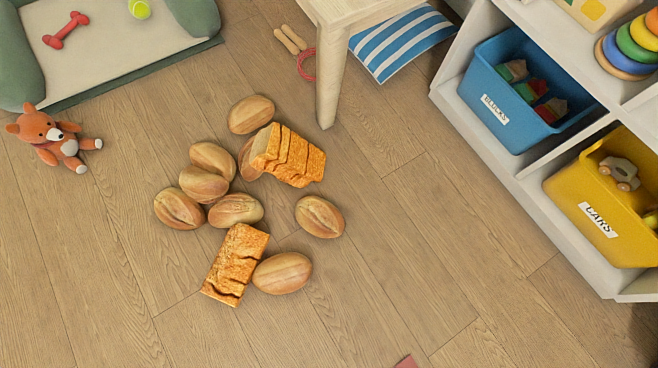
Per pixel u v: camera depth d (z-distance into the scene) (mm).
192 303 851
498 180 1023
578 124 1017
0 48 936
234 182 979
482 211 982
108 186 956
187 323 833
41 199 933
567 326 874
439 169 1027
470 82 959
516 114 872
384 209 970
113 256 885
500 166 962
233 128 970
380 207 972
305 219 877
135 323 828
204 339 822
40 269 865
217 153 919
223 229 926
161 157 997
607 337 870
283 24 1216
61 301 839
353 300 873
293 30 1208
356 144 1045
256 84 1112
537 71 1051
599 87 641
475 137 995
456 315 871
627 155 945
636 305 904
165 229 918
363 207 969
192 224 886
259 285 807
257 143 884
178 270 879
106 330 819
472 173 1027
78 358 795
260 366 806
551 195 908
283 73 1134
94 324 823
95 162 981
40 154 884
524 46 1048
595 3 660
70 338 810
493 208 988
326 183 992
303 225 890
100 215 924
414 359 828
